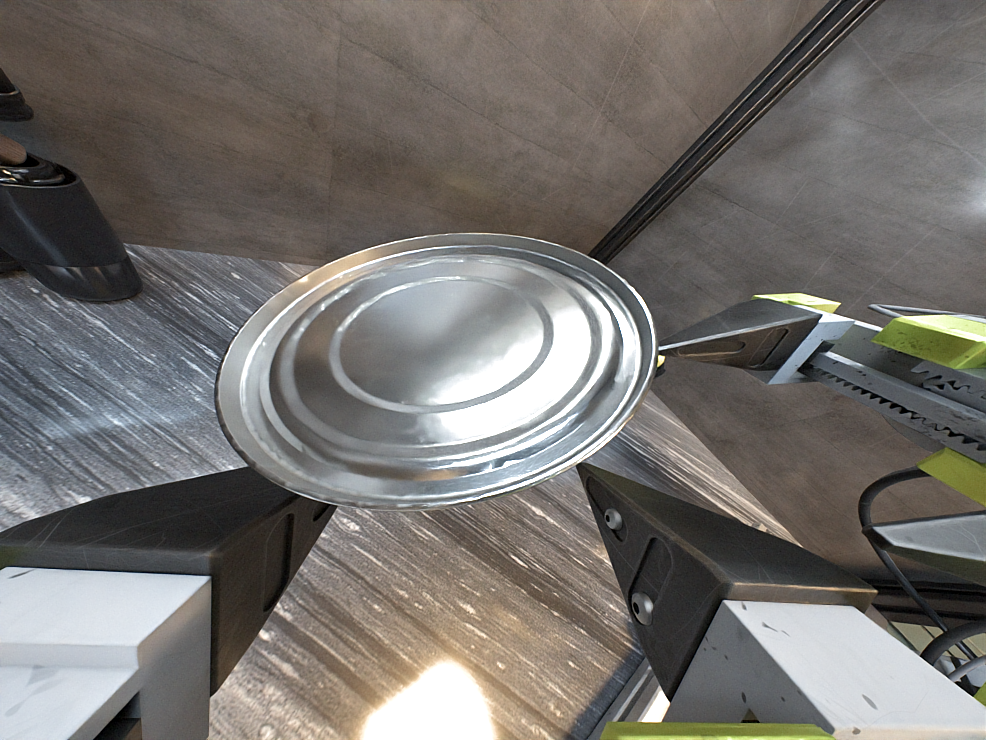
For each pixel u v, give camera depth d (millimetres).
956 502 347
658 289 587
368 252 70
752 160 455
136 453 212
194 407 248
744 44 368
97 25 207
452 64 291
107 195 291
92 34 209
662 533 57
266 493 52
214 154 291
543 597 257
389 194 386
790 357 118
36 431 199
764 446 483
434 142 348
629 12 301
